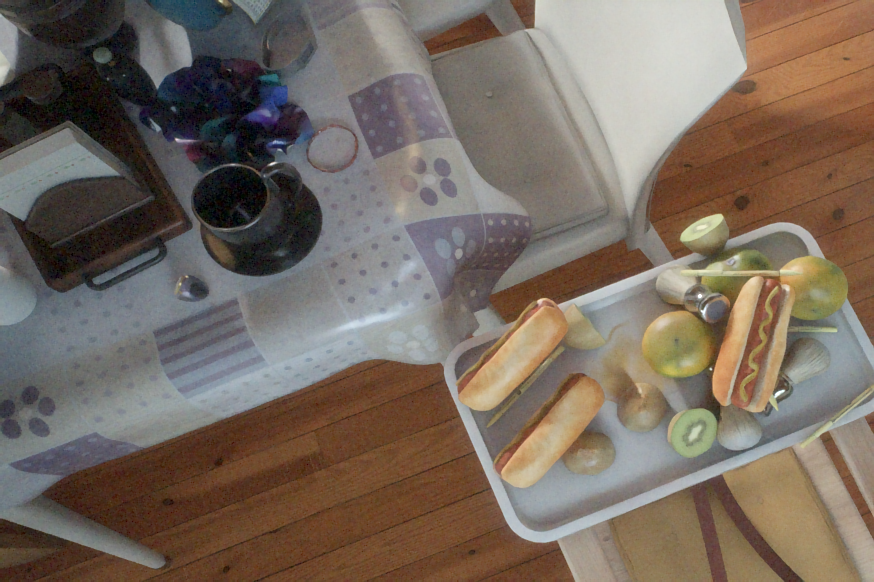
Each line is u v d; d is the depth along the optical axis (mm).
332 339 1000
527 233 1147
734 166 1854
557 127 1325
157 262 996
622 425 970
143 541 1689
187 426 1057
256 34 1076
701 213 1831
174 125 1033
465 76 1343
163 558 1651
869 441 973
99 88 1036
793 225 1004
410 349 1063
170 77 1032
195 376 980
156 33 1076
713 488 1057
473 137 1315
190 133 1045
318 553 1684
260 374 1003
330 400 1748
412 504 1704
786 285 909
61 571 1677
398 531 1693
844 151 1861
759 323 899
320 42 1073
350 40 1068
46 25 949
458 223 1028
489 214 1073
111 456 1058
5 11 934
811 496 1133
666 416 972
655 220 1828
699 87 1018
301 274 1006
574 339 950
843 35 1920
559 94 1364
